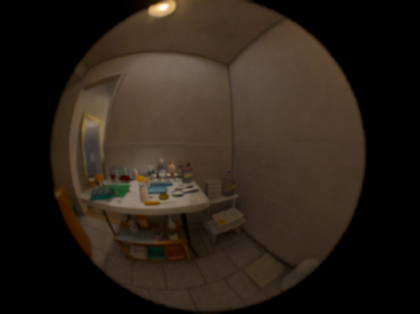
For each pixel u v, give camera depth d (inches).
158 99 31.62
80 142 20.76
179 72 33.42
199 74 37.42
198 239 29.84
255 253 18.74
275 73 18.74
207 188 33.93
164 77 31.06
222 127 43.94
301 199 14.63
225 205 47.22
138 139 29.96
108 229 16.78
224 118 44.16
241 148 40.55
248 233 30.81
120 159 26.69
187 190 23.59
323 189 8.99
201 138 40.17
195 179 39.73
